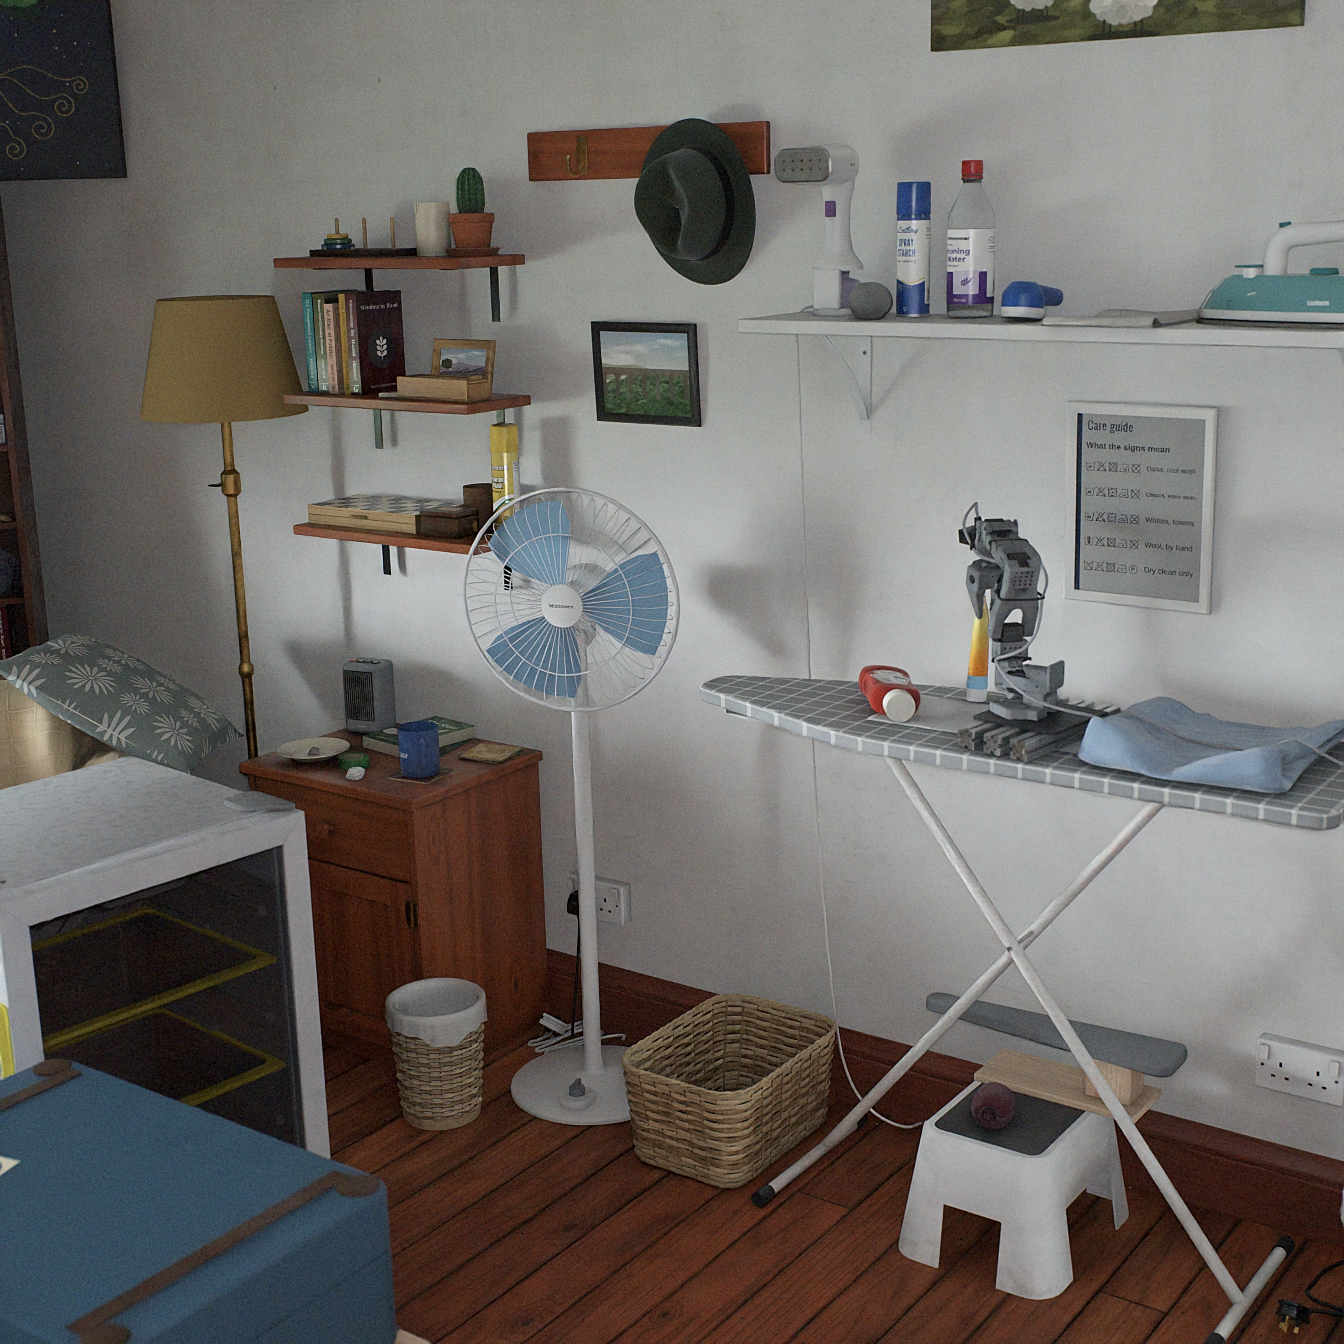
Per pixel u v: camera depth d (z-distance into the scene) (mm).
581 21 3466
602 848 3879
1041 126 2998
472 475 3864
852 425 3318
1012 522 2982
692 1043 3592
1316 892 3008
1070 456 3072
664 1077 3318
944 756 2850
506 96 3603
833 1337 2889
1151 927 3191
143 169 4241
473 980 3814
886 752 2909
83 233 4409
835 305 3149
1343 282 2627
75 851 2569
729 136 3315
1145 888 3182
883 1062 3564
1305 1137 3111
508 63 3583
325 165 3915
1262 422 2895
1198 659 3039
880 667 3111
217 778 4558
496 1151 3478
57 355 4563
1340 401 2820
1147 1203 3249
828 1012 3631
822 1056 3475
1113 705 3143
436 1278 3074
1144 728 2806
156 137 4194
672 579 3371
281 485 4203
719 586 3562
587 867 3588
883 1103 3580
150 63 4153
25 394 4669
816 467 3380
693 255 3330
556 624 3408
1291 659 2950
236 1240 1901
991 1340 2874
